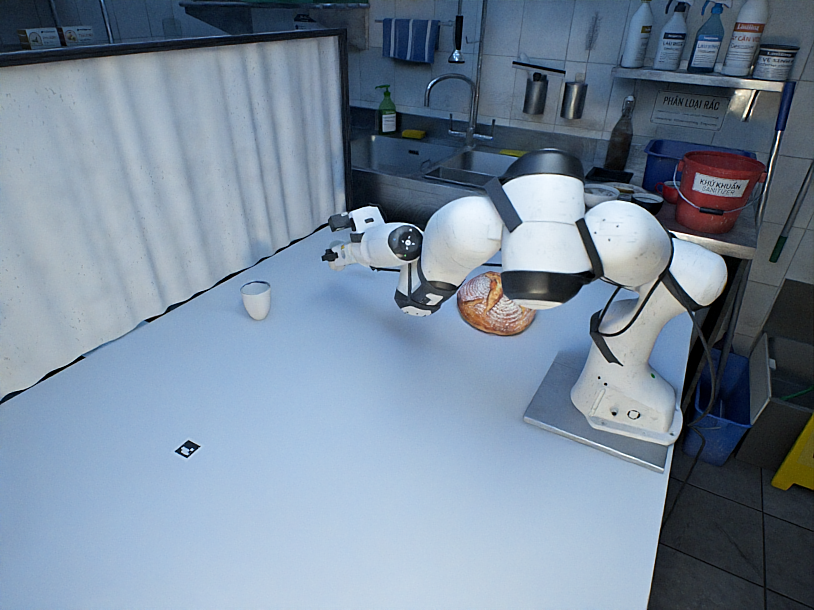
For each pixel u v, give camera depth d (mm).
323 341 1280
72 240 1110
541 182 653
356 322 1356
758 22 1594
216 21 2549
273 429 1019
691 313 816
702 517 1683
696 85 1854
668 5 1706
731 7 1702
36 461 937
